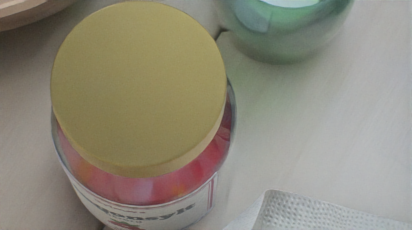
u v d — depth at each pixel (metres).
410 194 0.414
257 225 0.396
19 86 0.431
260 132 0.423
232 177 0.416
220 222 0.409
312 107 0.427
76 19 0.442
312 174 0.417
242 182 0.415
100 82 0.313
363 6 0.445
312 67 0.434
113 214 0.357
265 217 0.395
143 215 0.348
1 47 0.437
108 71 0.314
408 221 0.410
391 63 0.435
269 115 0.426
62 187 0.414
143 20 0.320
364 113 0.427
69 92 0.311
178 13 0.321
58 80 0.313
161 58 0.316
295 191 0.414
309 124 0.425
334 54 0.436
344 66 0.434
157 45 0.317
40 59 0.435
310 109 0.427
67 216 0.410
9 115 0.426
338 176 0.416
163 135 0.306
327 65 0.435
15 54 0.436
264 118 0.426
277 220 0.396
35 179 0.416
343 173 0.417
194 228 0.408
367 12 0.444
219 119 0.314
